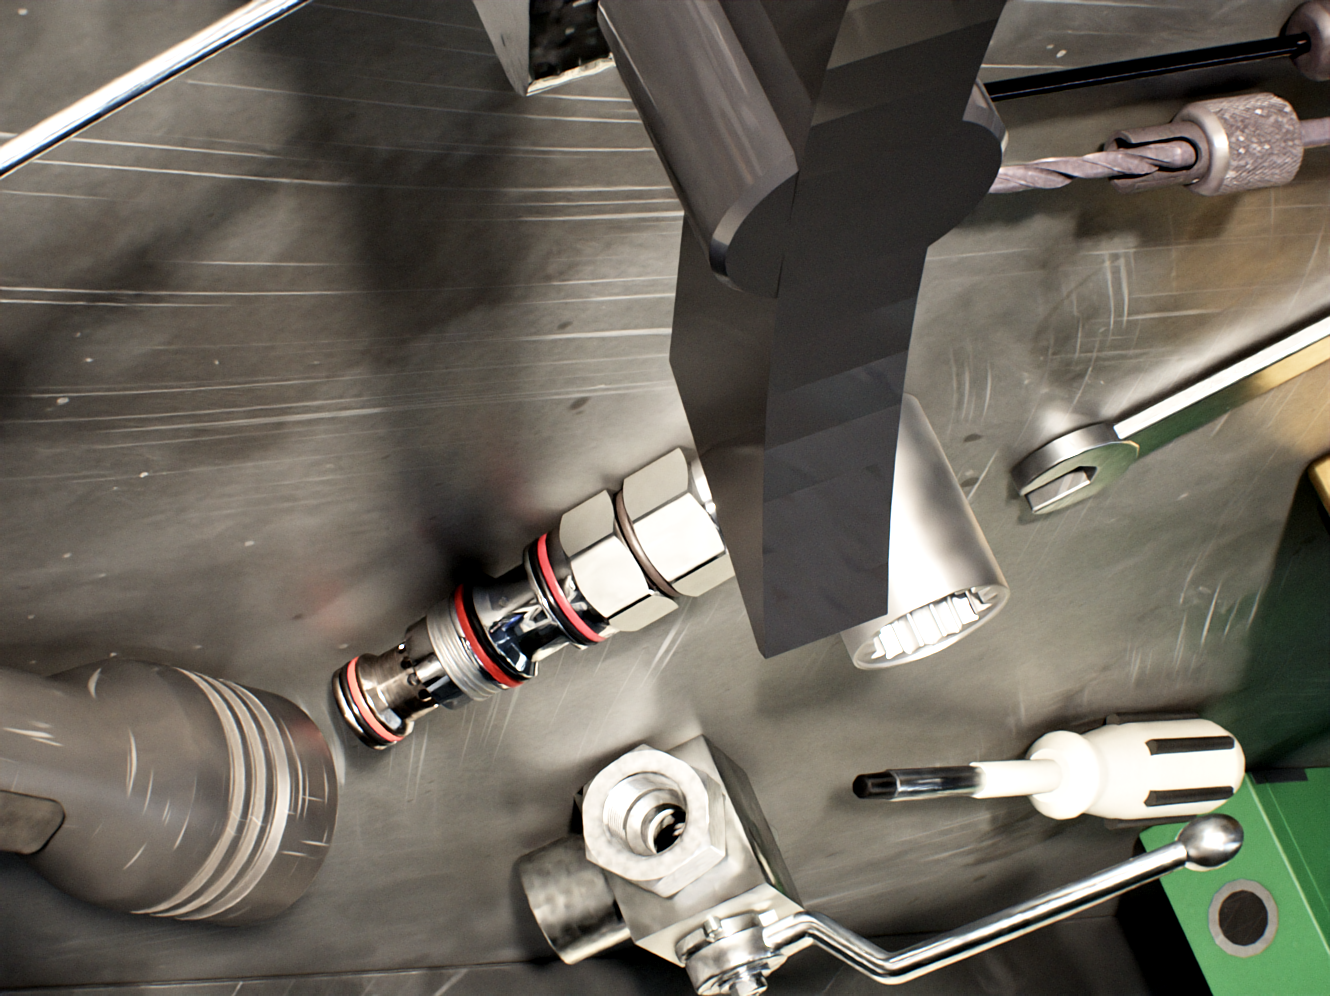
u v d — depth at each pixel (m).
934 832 0.816
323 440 0.408
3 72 0.291
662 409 0.448
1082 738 0.740
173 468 0.396
